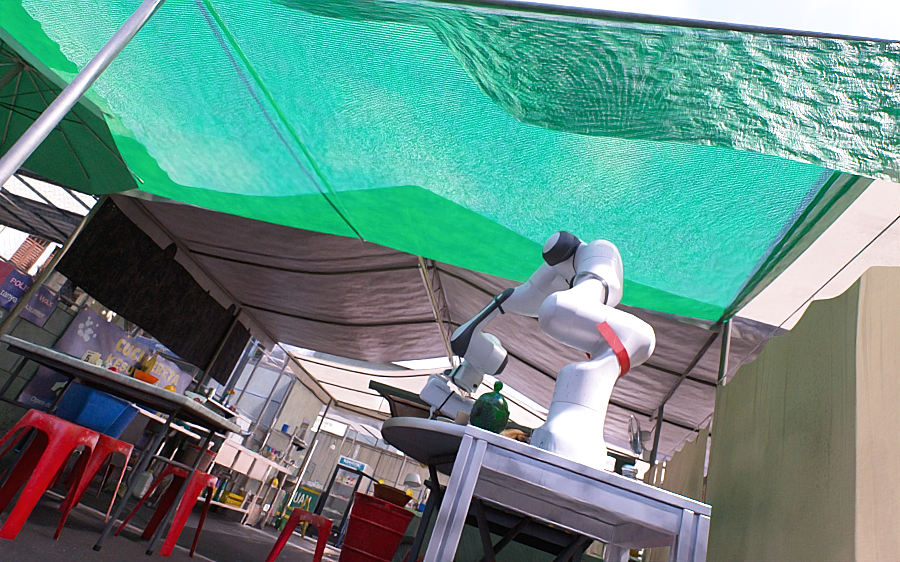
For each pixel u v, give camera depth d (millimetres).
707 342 4032
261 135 3079
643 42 1617
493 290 5287
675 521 815
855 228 2528
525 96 1583
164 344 6018
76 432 2347
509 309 1561
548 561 3691
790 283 3065
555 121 1527
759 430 2456
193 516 5846
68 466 5236
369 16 1835
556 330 1153
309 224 4253
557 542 2250
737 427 2839
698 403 5141
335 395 10459
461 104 2242
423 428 1320
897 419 1415
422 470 13607
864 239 2564
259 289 6481
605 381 1092
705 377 4676
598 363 1102
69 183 3519
